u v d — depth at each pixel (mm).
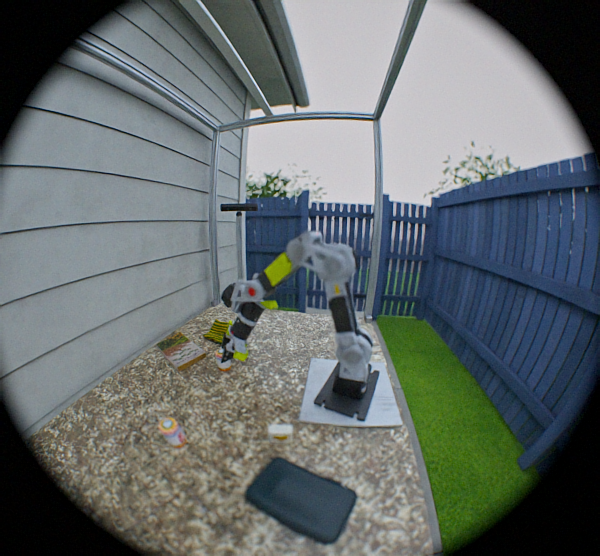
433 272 2448
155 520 84
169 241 667
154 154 506
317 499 153
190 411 329
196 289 867
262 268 3025
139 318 533
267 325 772
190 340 576
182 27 313
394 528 100
